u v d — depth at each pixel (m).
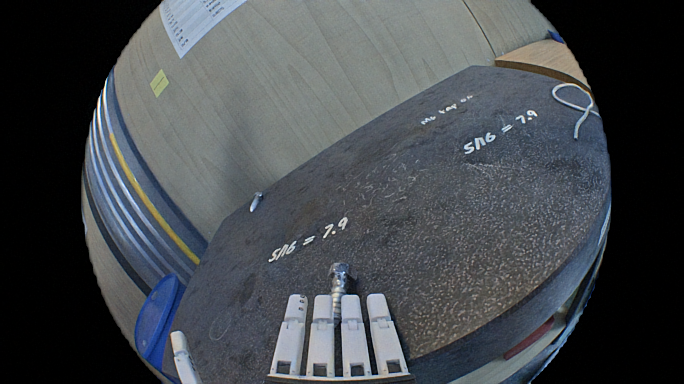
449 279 0.175
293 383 0.089
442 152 0.327
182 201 0.789
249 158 0.742
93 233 0.661
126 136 0.782
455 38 0.605
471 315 0.139
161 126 0.661
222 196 0.791
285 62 0.626
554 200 0.155
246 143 0.721
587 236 0.105
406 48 0.624
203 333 0.291
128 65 0.507
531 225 0.158
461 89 0.481
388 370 0.111
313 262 0.298
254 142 0.721
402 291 0.193
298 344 0.131
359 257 0.259
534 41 0.571
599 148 0.125
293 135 0.721
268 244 0.412
